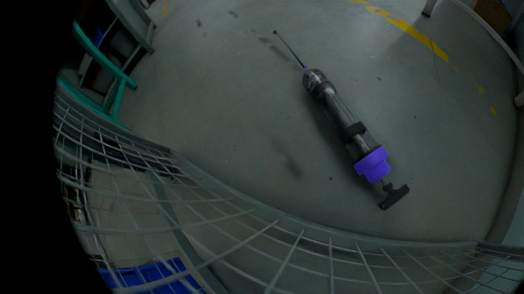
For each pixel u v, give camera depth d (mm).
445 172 314
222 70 483
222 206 332
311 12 554
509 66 416
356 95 406
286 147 374
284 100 417
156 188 255
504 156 286
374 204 312
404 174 327
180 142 403
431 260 235
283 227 259
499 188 255
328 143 369
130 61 618
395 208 303
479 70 412
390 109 385
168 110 456
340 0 582
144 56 695
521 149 239
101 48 383
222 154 379
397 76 418
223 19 622
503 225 164
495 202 243
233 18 608
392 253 220
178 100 464
